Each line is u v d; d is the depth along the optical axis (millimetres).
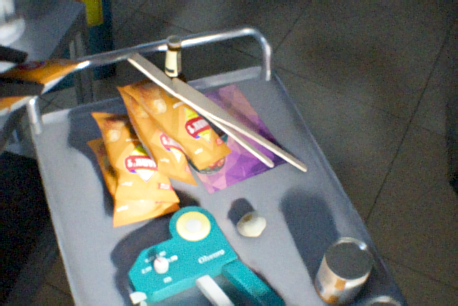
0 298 1735
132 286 1038
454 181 2302
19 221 1821
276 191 1199
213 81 1342
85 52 1715
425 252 2155
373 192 2289
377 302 977
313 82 2590
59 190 1164
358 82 2611
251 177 1214
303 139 1278
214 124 1149
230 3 2844
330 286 1031
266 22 2785
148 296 1029
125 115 1175
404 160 2387
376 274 1110
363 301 1077
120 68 2559
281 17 2813
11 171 1922
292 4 2873
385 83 2620
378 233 2188
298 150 1260
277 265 1107
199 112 1162
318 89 2569
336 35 2771
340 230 1158
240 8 2829
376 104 2546
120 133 1114
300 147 1265
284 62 2646
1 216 1826
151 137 1064
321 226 1161
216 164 1185
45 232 1923
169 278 1037
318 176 1227
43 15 1585
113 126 1123
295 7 2862
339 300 1052
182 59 2613
